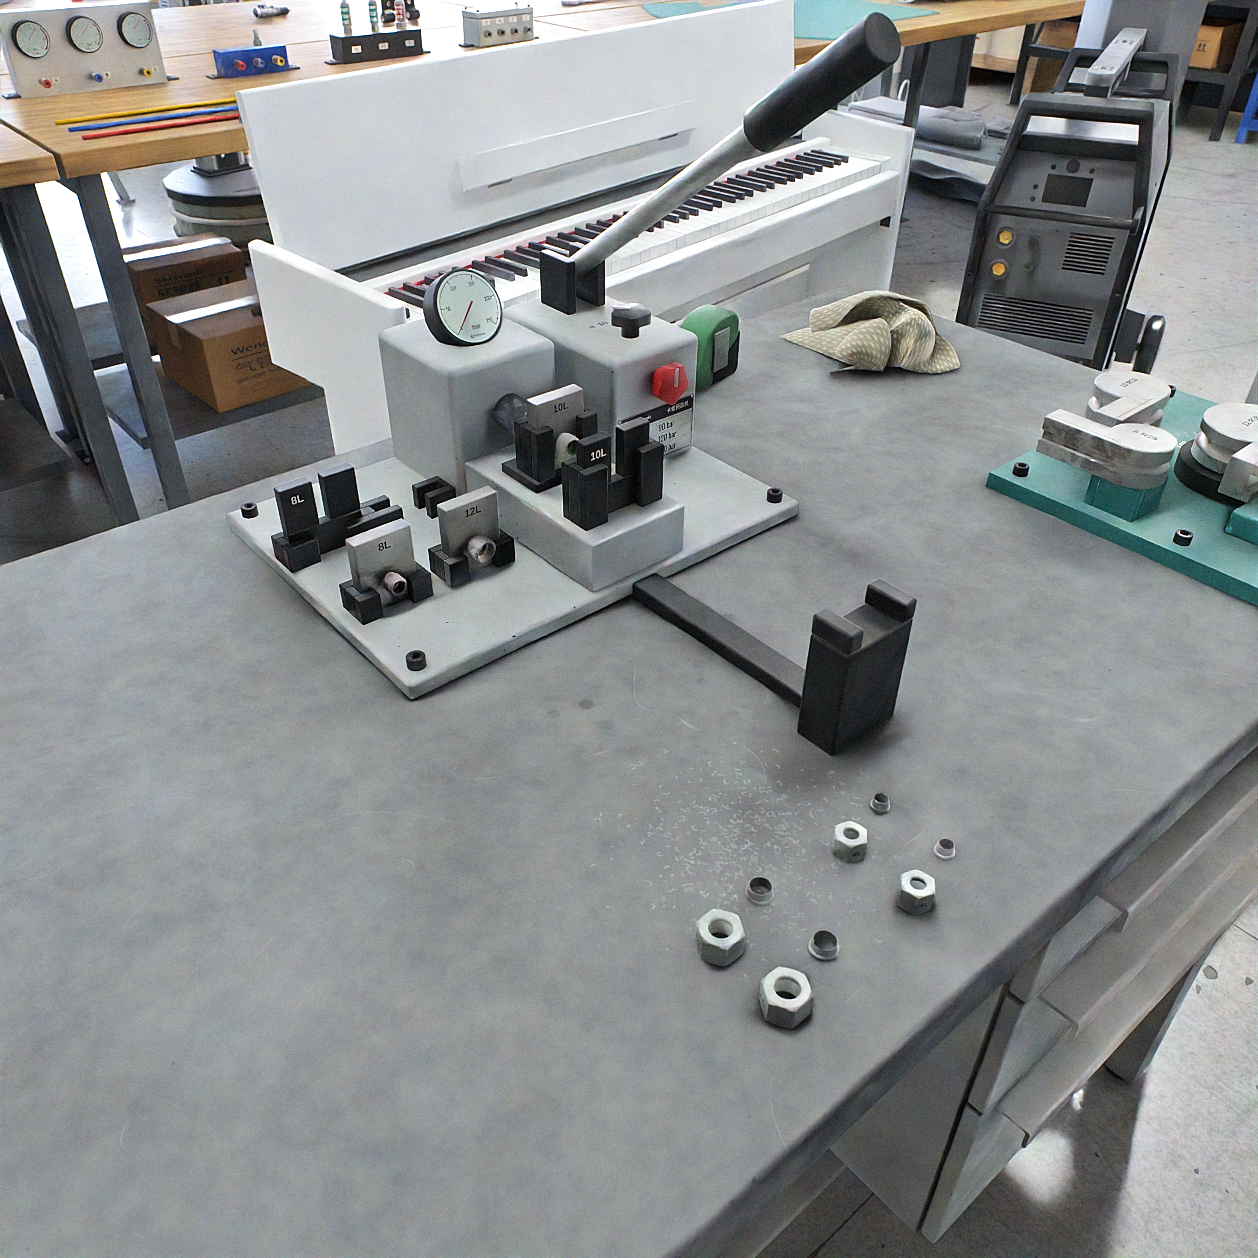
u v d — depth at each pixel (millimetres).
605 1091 487
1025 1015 788
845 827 596
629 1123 476
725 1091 488
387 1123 475
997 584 811
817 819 620
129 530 868
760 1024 515
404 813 623
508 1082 491
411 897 574
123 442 2827
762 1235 1081
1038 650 747
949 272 3908
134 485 2646
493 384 831
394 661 712
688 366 897
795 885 582
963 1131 888
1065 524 881
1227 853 893
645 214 814
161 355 2660
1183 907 848
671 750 665
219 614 777
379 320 1425
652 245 1791
